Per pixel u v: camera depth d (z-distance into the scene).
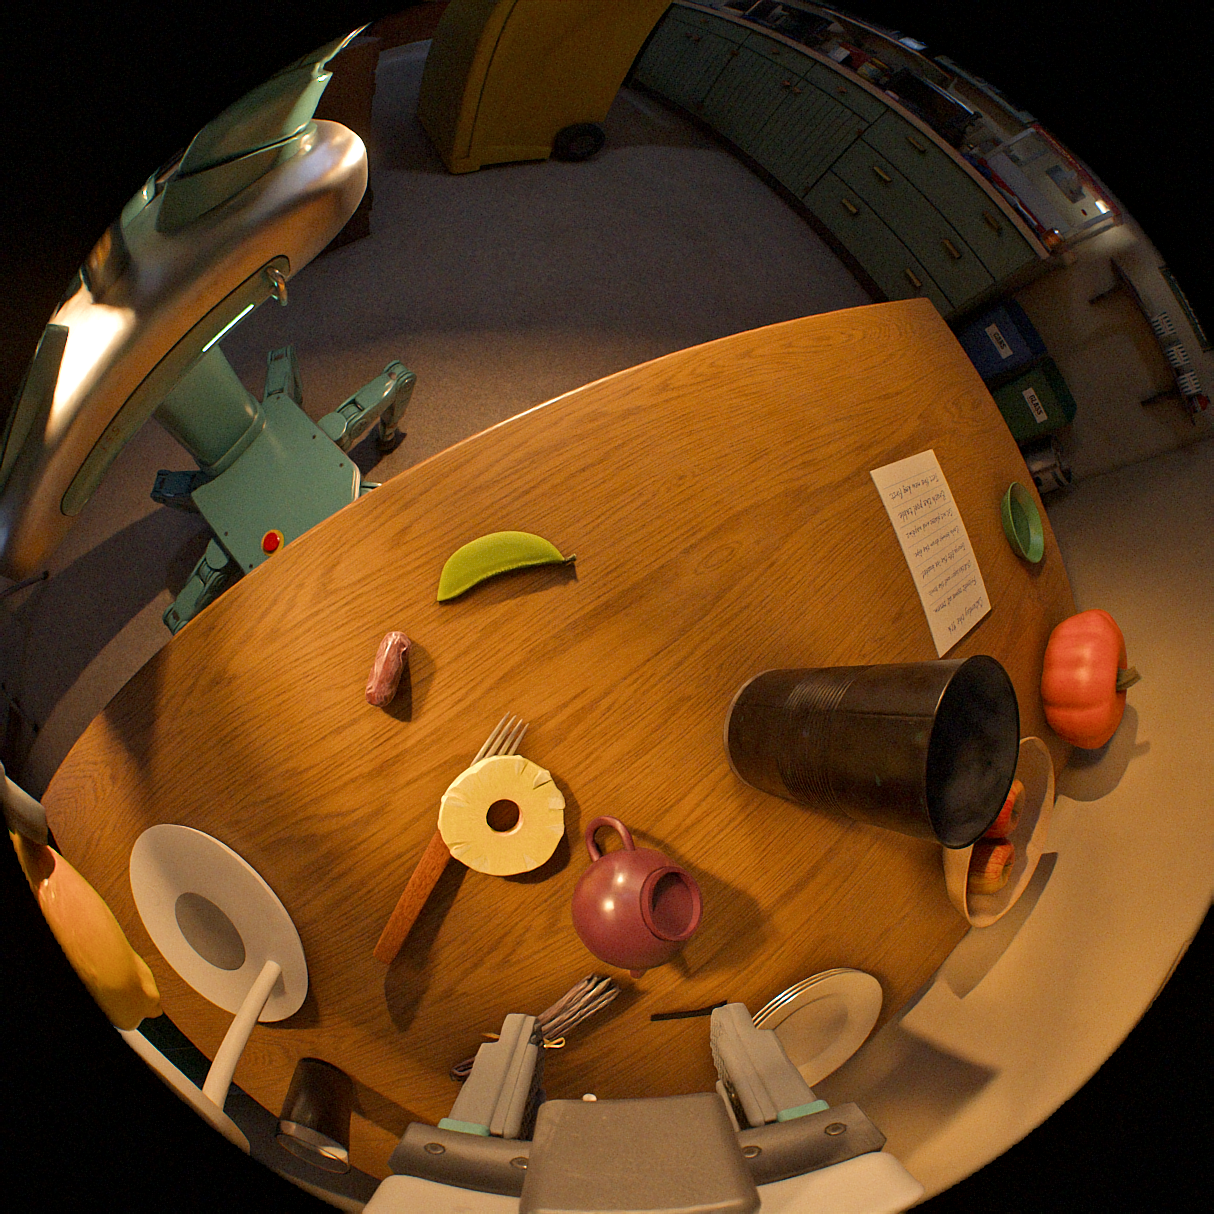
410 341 1.061
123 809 0.218
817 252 1.570
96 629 0.717
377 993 0.273
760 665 0.393
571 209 1.246
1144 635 0.627
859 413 0.465
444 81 0.766
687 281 1.330
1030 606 0.545
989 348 1.368
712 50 0.957
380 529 0.319
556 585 0.352
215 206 0.142
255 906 0.242
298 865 0.273
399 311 1.057
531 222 1.198
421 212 1.093
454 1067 0.271
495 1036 0.286
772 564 0.406
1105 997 0.181
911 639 0.450
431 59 0.710
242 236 0.165
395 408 0.876
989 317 1.271
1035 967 0.339
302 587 0.298
